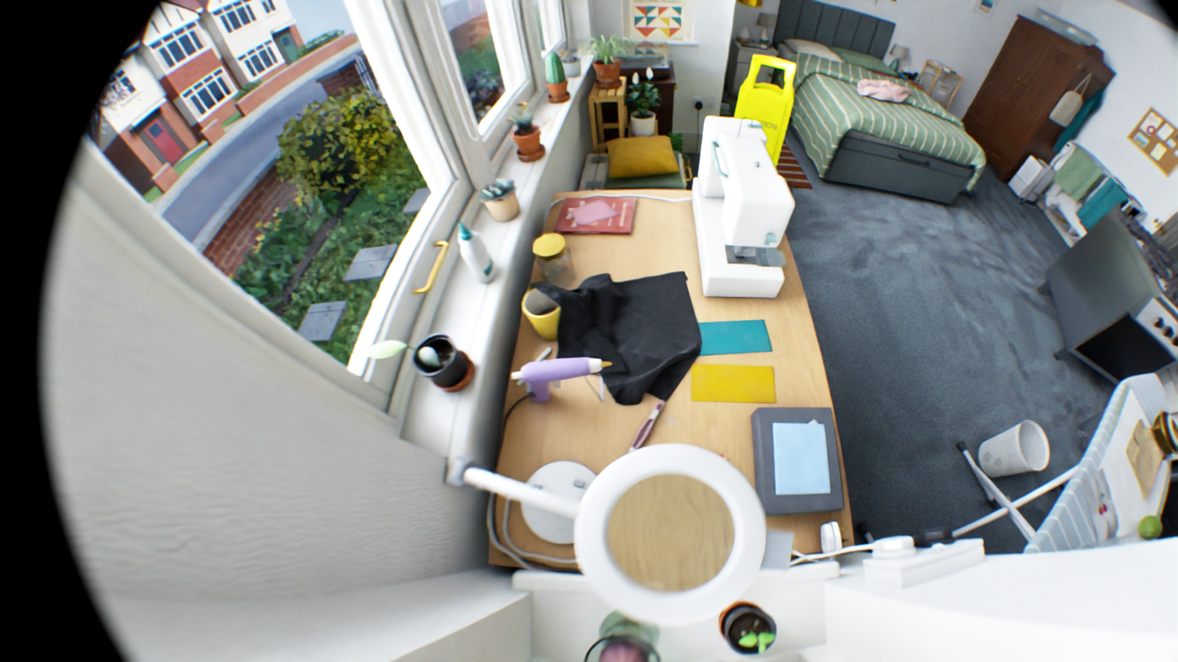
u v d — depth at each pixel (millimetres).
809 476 559
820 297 1737
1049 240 2298
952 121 1887
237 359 169
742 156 631
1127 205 1355
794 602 416
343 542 264
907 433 1395
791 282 823
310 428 247
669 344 731
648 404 670
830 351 1586
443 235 670
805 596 420
